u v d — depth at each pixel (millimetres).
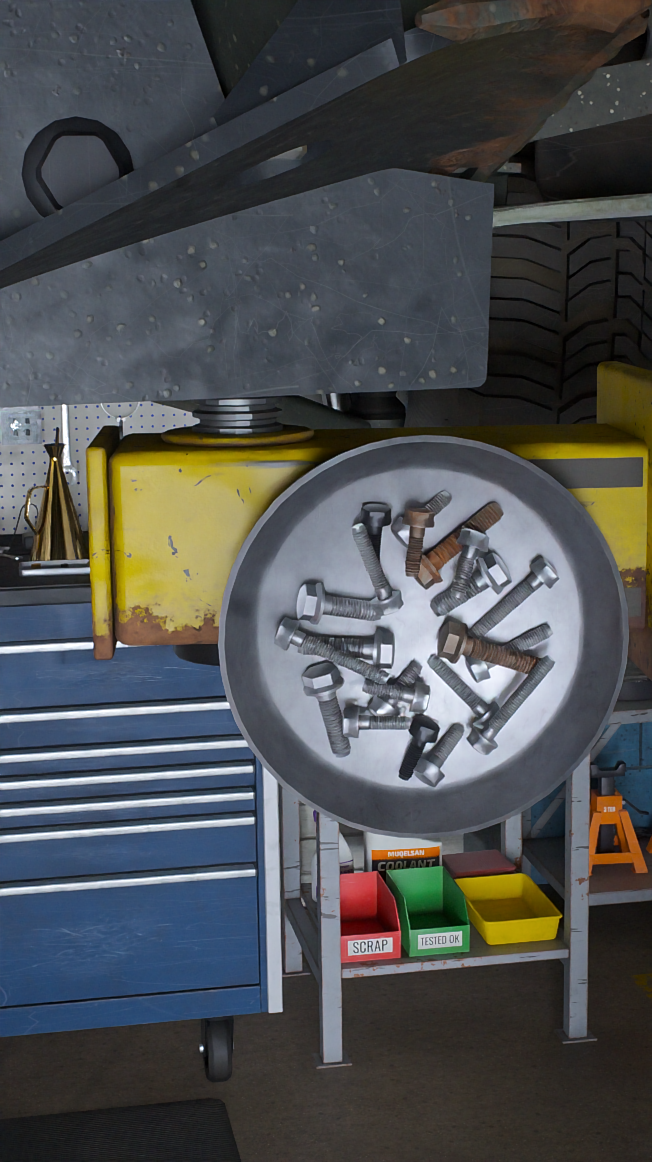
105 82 410
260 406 730
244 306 425
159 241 419
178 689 3619
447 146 414
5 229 411
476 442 671
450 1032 4109
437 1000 4286
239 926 3733
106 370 421
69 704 3582
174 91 413
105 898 3666
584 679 707
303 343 429
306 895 4377
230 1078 3895
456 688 700
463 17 312
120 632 714
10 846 3609
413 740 703
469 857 4440
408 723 690
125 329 421
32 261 369
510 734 713
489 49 340
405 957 3982
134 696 3604
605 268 1179
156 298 421
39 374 419
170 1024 4174
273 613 699
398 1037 4087
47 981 3673
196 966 3730
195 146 332
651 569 711
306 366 430
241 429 725
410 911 4222
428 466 691
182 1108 3744
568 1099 3775
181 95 414
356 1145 3593
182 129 415
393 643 690
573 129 805
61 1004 3688
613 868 4774
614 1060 3953
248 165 362
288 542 694
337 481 687
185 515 706
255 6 391
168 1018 3738
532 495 691
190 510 706
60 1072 3935
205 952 3728
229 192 388
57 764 3598
